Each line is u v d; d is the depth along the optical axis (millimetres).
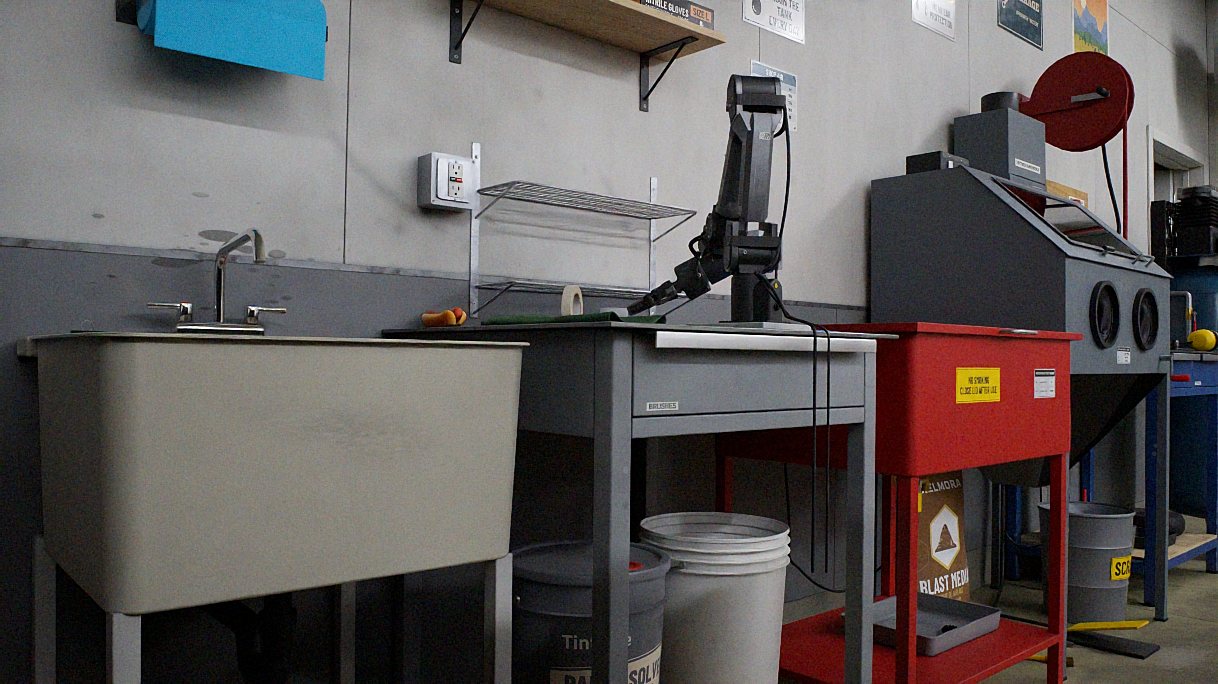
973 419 1930
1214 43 4958
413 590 1745
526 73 1993
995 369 1997
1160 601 2913
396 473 1170
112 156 1444
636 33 2080
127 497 961
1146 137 4605
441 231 1849
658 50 2183
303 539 1090
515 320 1471
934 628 2296
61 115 1395
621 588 1297
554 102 2044
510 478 1294
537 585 1461
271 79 1617
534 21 2008
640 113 2221
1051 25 3833
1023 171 3112
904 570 1784
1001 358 2018
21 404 1357
